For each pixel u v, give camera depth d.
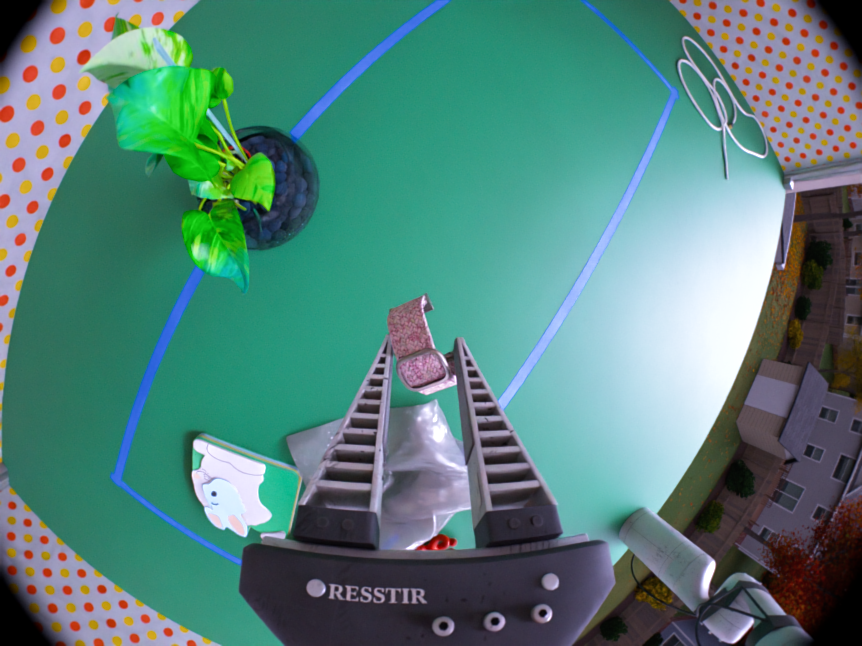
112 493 0.304
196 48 0.269
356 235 0.346
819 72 0.232
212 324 0.323
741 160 0.470
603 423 0.440
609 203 0.402
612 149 0.396
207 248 0.174
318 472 0.109
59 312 0.267
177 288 0.310
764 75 0.370
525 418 0.410
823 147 0.355
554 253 0.392
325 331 0.350
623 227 0.410
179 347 0.317
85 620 0.189
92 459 0.294
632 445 0.461
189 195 0.300
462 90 0.347
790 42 0.244
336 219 0.339
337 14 0.302
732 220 0.470
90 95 0.211
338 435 0.125
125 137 0.075
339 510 0.097
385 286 0.358
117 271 0.288
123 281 0.291
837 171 0.347
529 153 0.372
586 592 0.070
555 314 0.401
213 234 0.178
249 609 0.366
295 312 0.342
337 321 0.352
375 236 0.350
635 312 0.429
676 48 0.409
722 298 0.478
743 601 0.200
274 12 0.284
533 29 0.353
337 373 0.358
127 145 0.075
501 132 0.363
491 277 0.380
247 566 0.071
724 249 0.469
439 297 0.370
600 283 0.411
